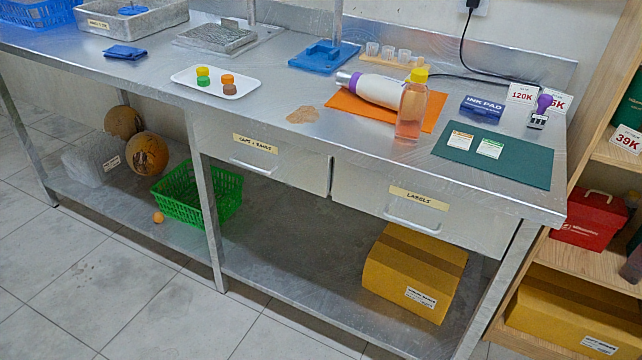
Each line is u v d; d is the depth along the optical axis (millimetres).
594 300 1321
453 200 808
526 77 1165
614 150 932
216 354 1353
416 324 1292
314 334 1431
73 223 1800
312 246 1539
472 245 847
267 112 951
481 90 1109
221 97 1001
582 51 1082
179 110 1984
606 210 1089
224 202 1559
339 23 1240
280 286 1386
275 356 1359
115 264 1631
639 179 1178
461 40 1176
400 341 1242
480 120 972
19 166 2108
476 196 769
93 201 1676
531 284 1365
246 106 970
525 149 872
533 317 1304
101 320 1428
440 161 824
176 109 1990
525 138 915
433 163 817
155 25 1340
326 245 1547
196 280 1591
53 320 1416
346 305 1338
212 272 1626
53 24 1353
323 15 1348
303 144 898
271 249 1517
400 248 1337
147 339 1382
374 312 1321
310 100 1010
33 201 1900
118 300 1498
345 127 913
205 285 1574
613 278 1094
